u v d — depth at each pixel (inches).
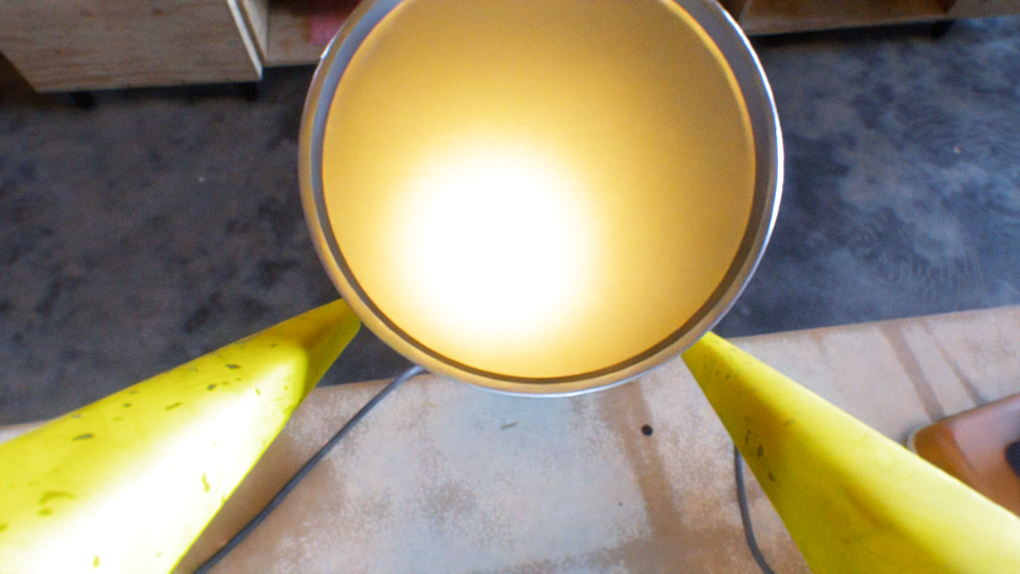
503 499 14.02
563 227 3.65
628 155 3.70
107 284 57.93
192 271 58.98
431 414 14.91
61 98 68.81
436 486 14.10
